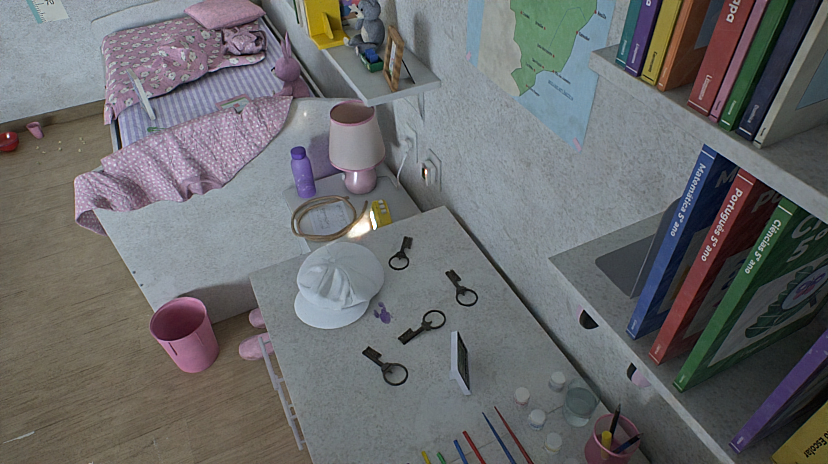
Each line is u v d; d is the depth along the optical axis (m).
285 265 1.467
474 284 1.400
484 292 1.380
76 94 3.351
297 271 1.450
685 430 0.960
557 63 0.951
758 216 0.471
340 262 1.333
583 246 0.756
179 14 3.281
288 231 2.110
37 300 2.368
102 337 2.216
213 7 3.063
